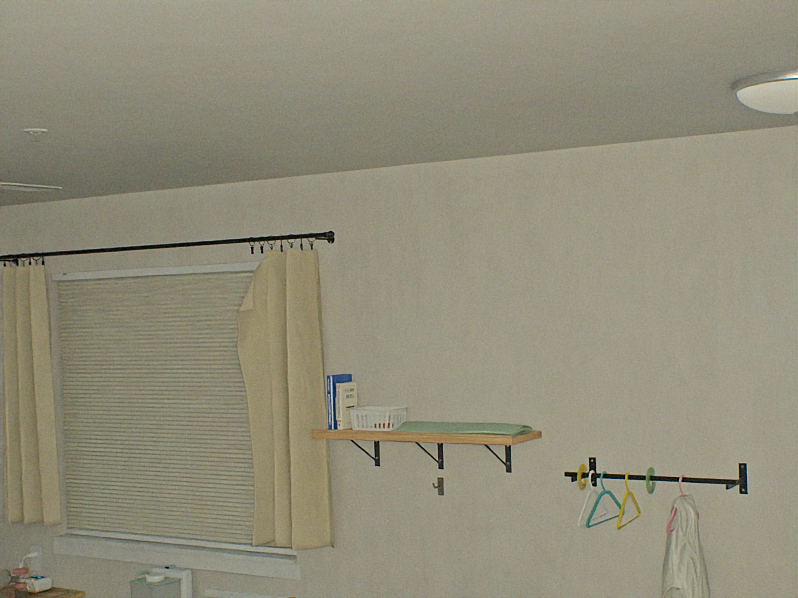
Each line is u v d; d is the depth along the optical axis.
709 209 4.191
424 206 4.774
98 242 5.682
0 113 3.285
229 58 2.667
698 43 2.671
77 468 5.850
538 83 3.099
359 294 4.938
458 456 4.714
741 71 3.024
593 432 4.425
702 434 4.217
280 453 4.960
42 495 5.682
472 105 3.410
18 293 5.731
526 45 2.633
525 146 4.353
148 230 5.520
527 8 2.300
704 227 4.201
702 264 4.207
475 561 4.683
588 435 4.435
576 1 2.259
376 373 4.902
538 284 4.528
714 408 4.194
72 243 5.769
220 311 5.378
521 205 4.558
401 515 4.852
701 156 4.203
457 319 4.707
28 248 5.923
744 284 4.133
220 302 5.375
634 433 4.344
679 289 4.251
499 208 4.606
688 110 3.633
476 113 3.557
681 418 4.254
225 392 5.376
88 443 5.814
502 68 2.884
